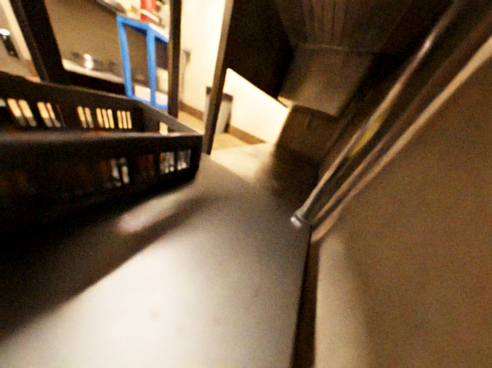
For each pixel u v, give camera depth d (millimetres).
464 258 104
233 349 133
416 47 523
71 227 176
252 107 1682
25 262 138
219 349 131
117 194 218
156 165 259
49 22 314
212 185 357
